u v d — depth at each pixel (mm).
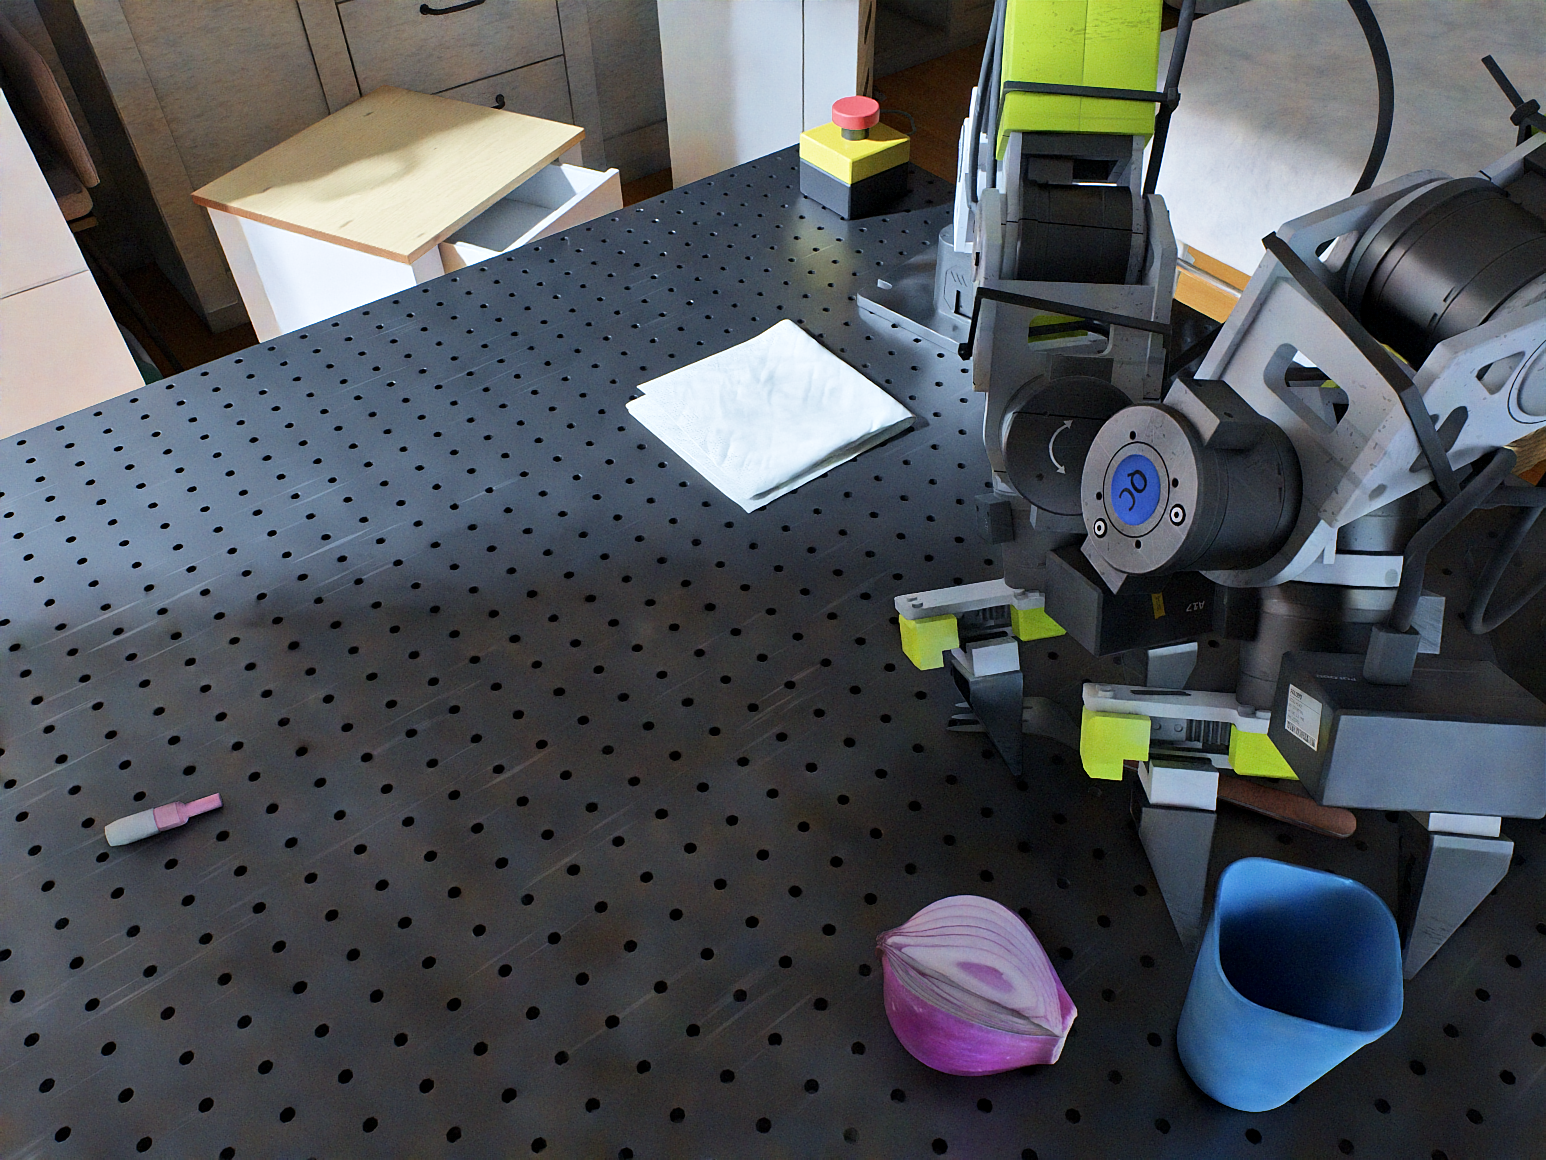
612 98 2788
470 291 934
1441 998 509
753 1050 499
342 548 725
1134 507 384
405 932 542
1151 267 506
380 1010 515
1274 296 386
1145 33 519
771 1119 479
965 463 770
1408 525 401
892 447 783
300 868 567
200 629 679
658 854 568
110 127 2311
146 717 634
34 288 1662
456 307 917
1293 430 380
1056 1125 475
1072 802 584
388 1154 473
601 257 966
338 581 705
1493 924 533
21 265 1635
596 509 746
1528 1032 498
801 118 2271
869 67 2556
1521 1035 497
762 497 746
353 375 855
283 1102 488
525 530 736
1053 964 524
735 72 2225
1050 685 637
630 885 556
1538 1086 482
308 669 657
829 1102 483
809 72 2210
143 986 526
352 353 875
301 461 786
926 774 597
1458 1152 465
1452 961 521
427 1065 498
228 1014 516
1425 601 409
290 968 530
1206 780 421
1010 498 554
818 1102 484
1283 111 1535
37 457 795
